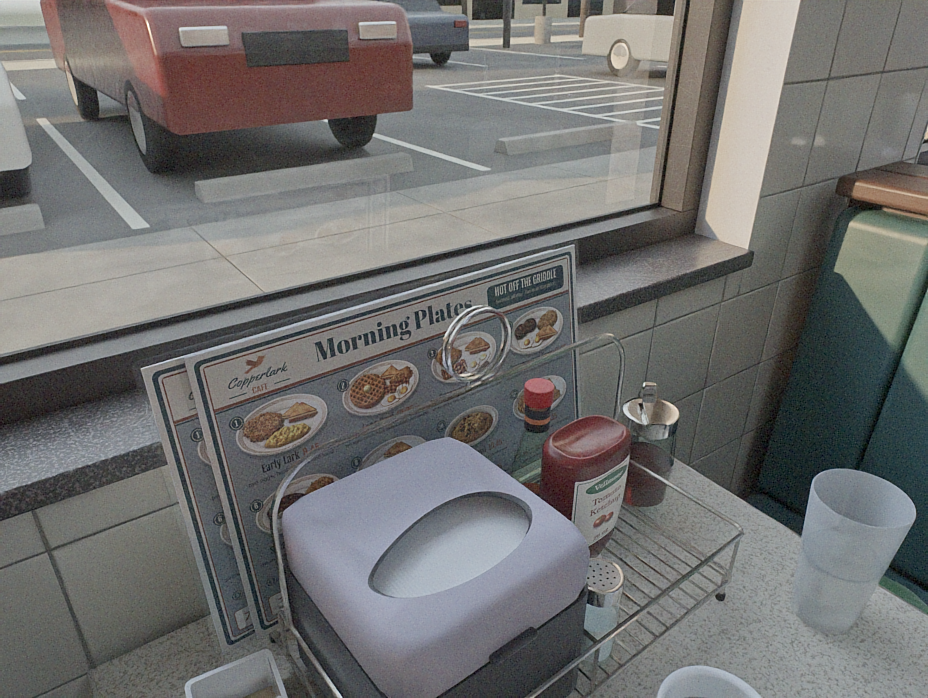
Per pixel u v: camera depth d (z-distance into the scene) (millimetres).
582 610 509
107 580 627
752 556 747
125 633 661
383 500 523
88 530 597
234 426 542
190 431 524
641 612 563
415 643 410
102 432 600
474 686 451
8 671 606
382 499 524
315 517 506
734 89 973
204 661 632
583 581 500
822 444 1159
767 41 916
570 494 569
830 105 1005
